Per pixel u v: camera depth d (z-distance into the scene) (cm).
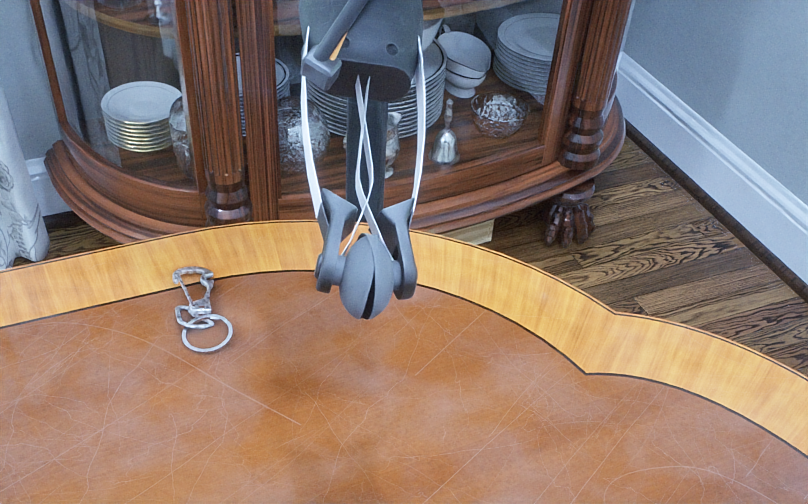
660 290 184.6
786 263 187.9
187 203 159.7
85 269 62.9
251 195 159.2
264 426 54.4
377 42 46.8
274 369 57.5
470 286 63.2
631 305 181.4
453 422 55.1
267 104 147.1
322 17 46.9
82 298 61.1
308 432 54.3
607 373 58.2
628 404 56.6
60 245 187.2
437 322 60.7
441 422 55.1
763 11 177.3
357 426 54.7
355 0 43.6
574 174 181.2
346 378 57.2
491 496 51.7
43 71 170.9
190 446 53.3
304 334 59.6
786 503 52.1
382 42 46.9
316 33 46.9
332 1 46.9
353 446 53.7
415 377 57.4
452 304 61.9
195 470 52.2
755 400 57.2
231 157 149.1
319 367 57.7
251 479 51.9
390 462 53.0
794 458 54.2
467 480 52.4
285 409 55.4
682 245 194.1
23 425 53.9
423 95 47.4
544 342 59.8
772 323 179.4
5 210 174.3
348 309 43.9
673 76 205.0
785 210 184.5
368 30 46.7
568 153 177.8
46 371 56.7
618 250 192.3
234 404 55.5
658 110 210.3
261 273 63.3
